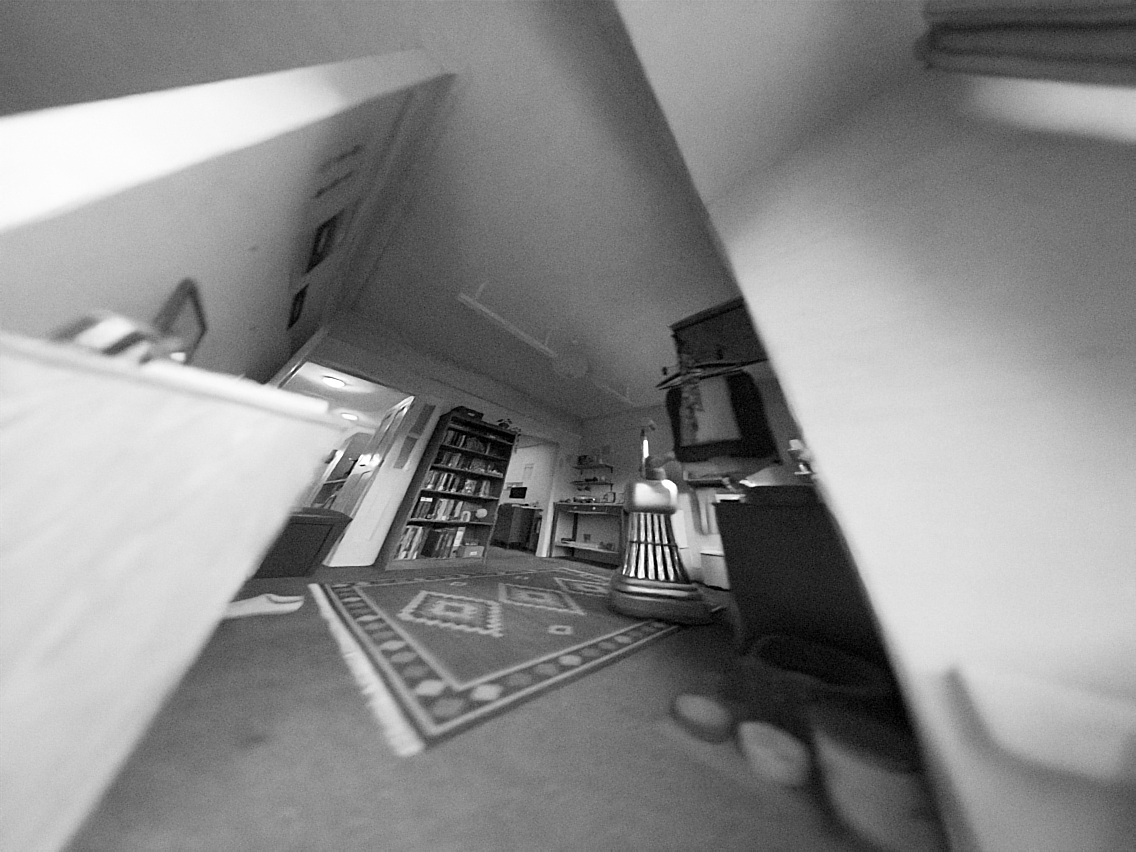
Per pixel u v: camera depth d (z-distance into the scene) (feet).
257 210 2.269
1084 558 1.146
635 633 4.039
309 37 3.640
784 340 2.441
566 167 4.760
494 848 1.310
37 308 1.353
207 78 4.077
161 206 1.548
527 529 13.769
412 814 1.426
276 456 1.582
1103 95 1.861
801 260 2.738
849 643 3.033
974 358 1.637
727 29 2.832
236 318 3.216
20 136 1.152
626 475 12.687
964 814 1.060
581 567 9.523
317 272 4.611
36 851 0.897
